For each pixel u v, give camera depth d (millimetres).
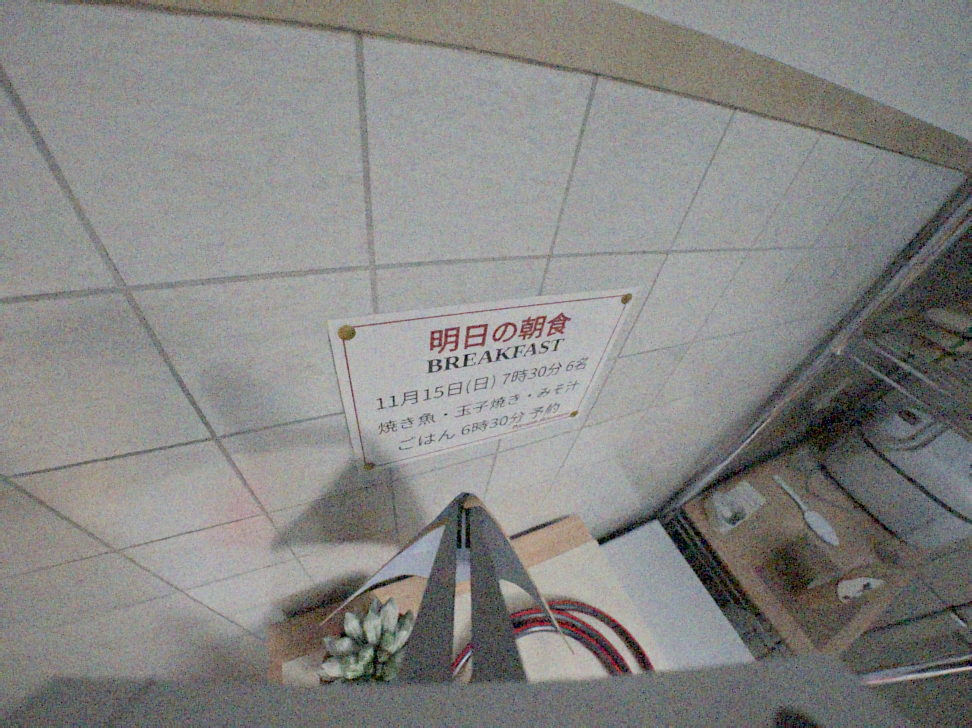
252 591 343
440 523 195
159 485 203
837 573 635
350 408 221
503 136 149
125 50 91
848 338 473
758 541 789
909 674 449
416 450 279
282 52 105
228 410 188
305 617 409
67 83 91
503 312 216
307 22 101
